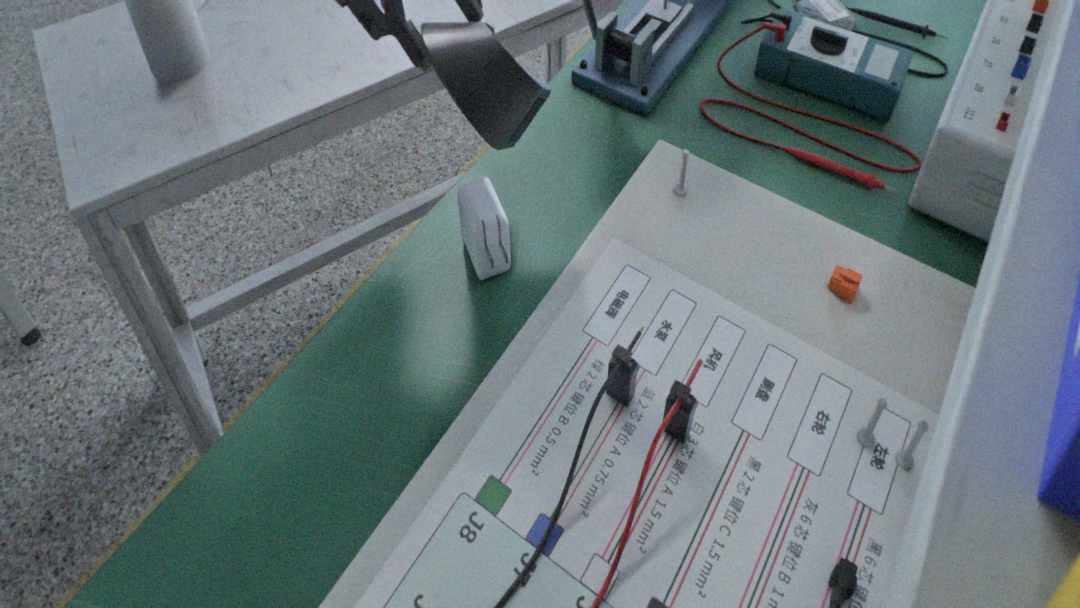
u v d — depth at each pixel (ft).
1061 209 0.764
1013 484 0.584
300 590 1.982
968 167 2.570
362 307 2.556
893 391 2.273
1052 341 0.665
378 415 2.300
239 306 5.620
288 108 3.596
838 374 2.312
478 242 2.489
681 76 3.326
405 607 1.902
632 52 3.098
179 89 3.695
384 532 2.022
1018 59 2.708
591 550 1.986
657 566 1.959
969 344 0.676
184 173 3.398
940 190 2.672
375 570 1.960
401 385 2.365
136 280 3.547
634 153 3.019
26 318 5.788
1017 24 2.930
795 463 2.132
